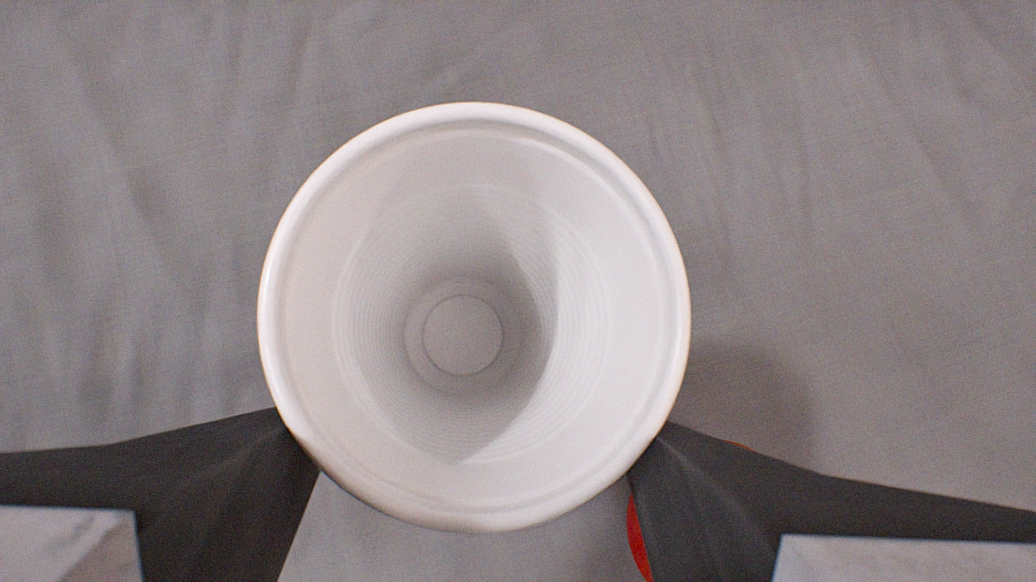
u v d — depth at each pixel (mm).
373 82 247
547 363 147
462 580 206
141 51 239
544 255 136
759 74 269
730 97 264
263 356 81
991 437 240
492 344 180
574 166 97
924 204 262
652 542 86
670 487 79
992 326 251
